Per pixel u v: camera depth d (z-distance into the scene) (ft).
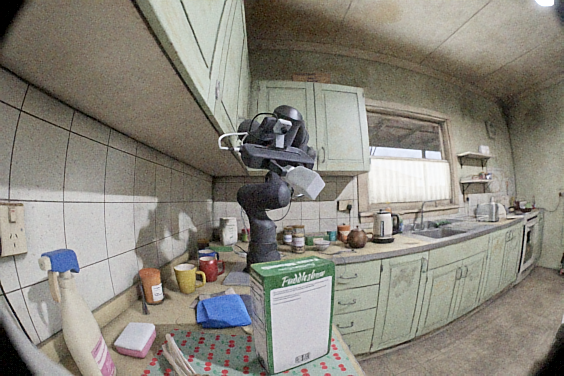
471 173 6.501
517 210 6.072
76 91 0.764
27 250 0.497
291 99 4.845
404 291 3.796
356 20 4.778
